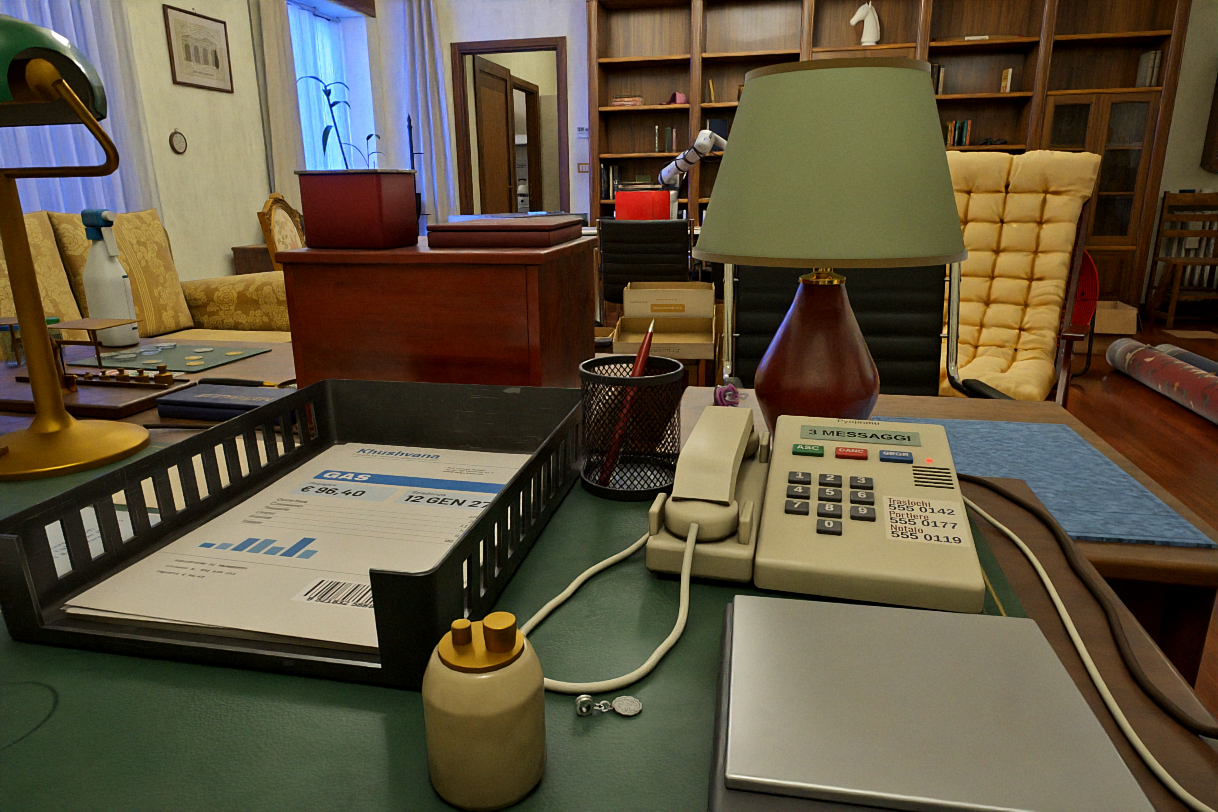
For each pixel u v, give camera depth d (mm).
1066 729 294
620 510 585
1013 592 460
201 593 451
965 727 296
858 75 687
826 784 269
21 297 684
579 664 396
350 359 812
